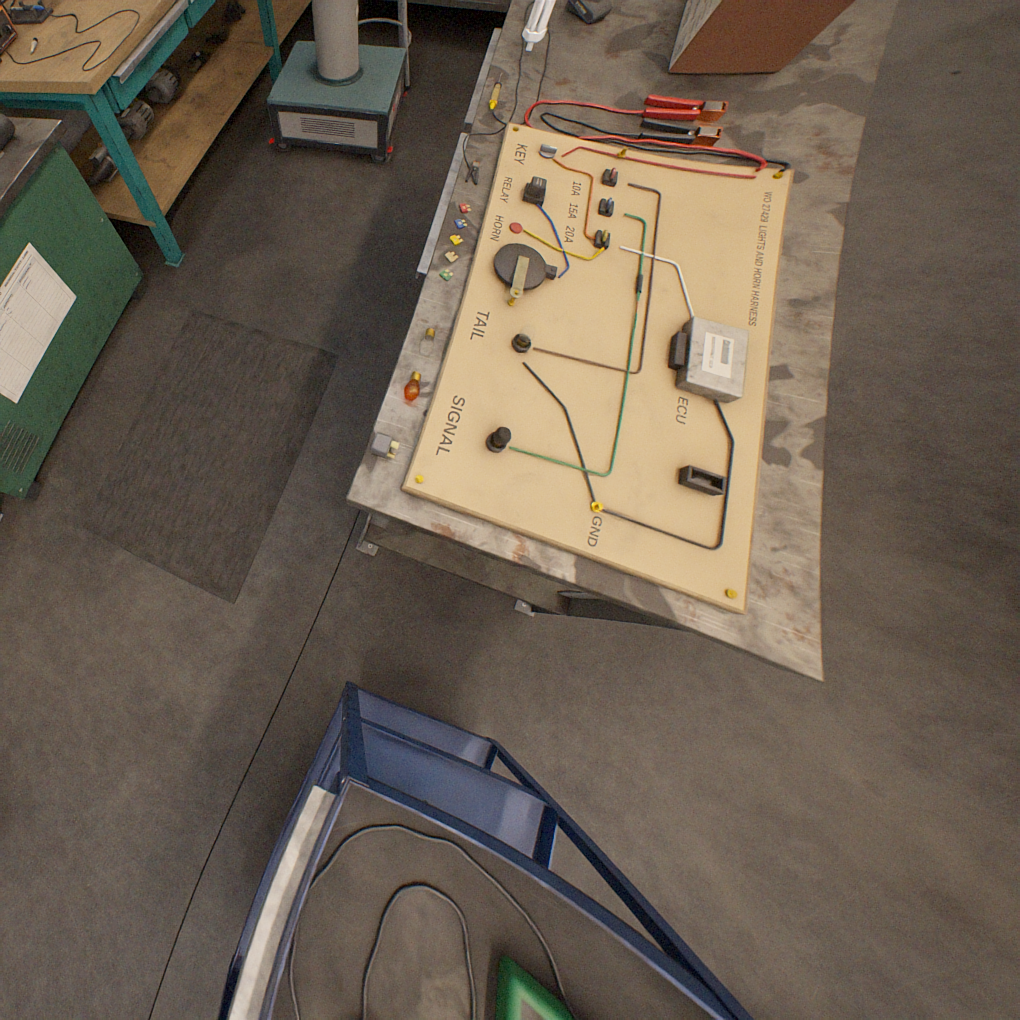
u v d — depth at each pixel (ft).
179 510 5.377
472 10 7.592
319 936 1.764
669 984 1.585
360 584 4.798
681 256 2.375
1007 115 5.200
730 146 2.623
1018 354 4.371
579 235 2.537
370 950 1.723
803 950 3.339
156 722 4.651
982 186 4.969
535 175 2.733
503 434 2.092
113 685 4.858
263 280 6.237
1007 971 3.263
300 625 4.765
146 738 4.606
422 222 6.126
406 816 1.859
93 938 4.028
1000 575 3.847
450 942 1.690
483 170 2.882
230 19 7.160
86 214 4.919
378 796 1.909
